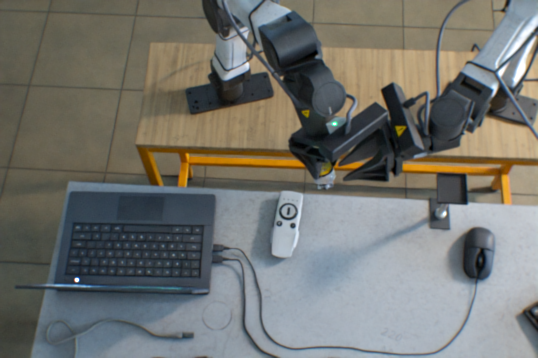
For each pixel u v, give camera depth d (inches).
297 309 57.38
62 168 96.41
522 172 94.83
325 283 58.29
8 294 88.72
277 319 57.05
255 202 61.63
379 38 104.97
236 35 54.91
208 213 60.39
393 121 46.25
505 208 60.93
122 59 104.18
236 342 56.30
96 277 58.07
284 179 95.04
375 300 57.58
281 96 67.30
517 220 60.42
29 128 99.29
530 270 58.45
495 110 65.32
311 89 43.10
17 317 87.41
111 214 60.52
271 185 94.68
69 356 56.06
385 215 60.86
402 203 61.32
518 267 58.59
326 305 57.48
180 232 59.69
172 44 70.22
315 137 46.90
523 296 57.50
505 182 88.46
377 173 50.08
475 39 104.57
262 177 95.23
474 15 106.52
